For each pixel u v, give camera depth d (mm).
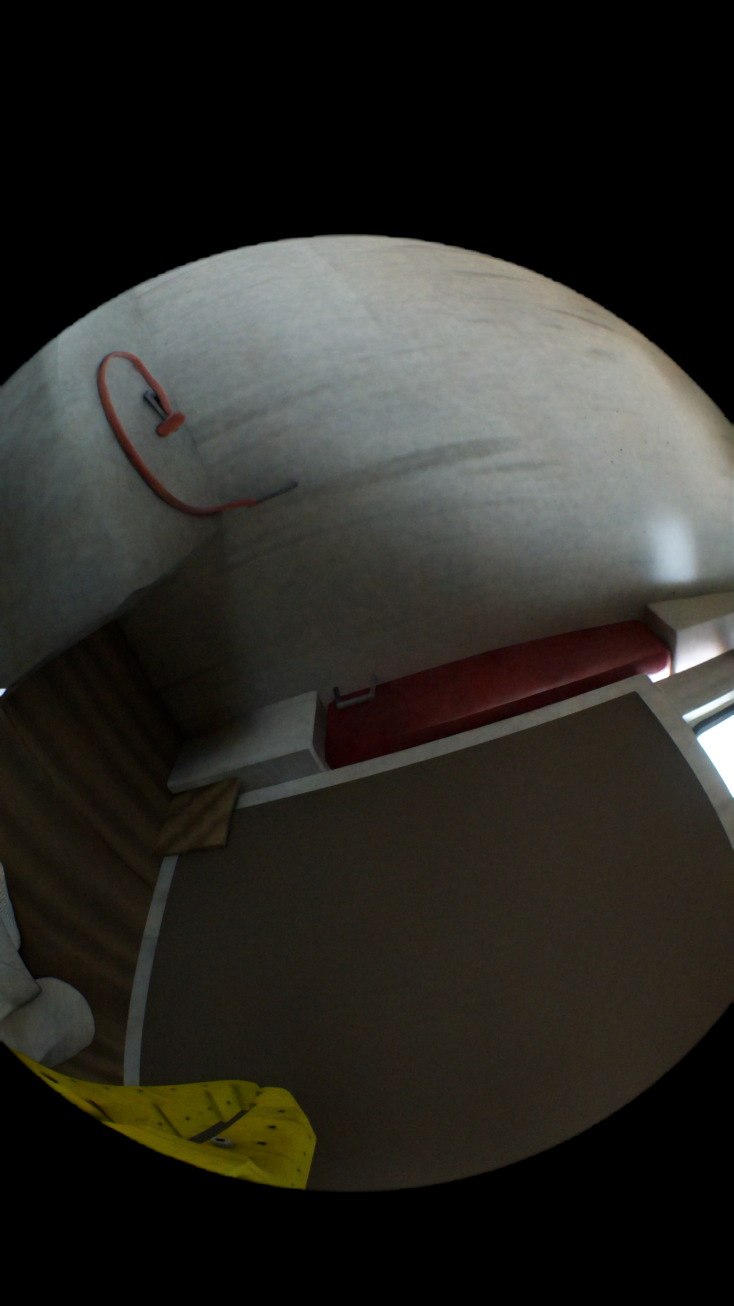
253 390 348
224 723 586
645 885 232
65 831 323
